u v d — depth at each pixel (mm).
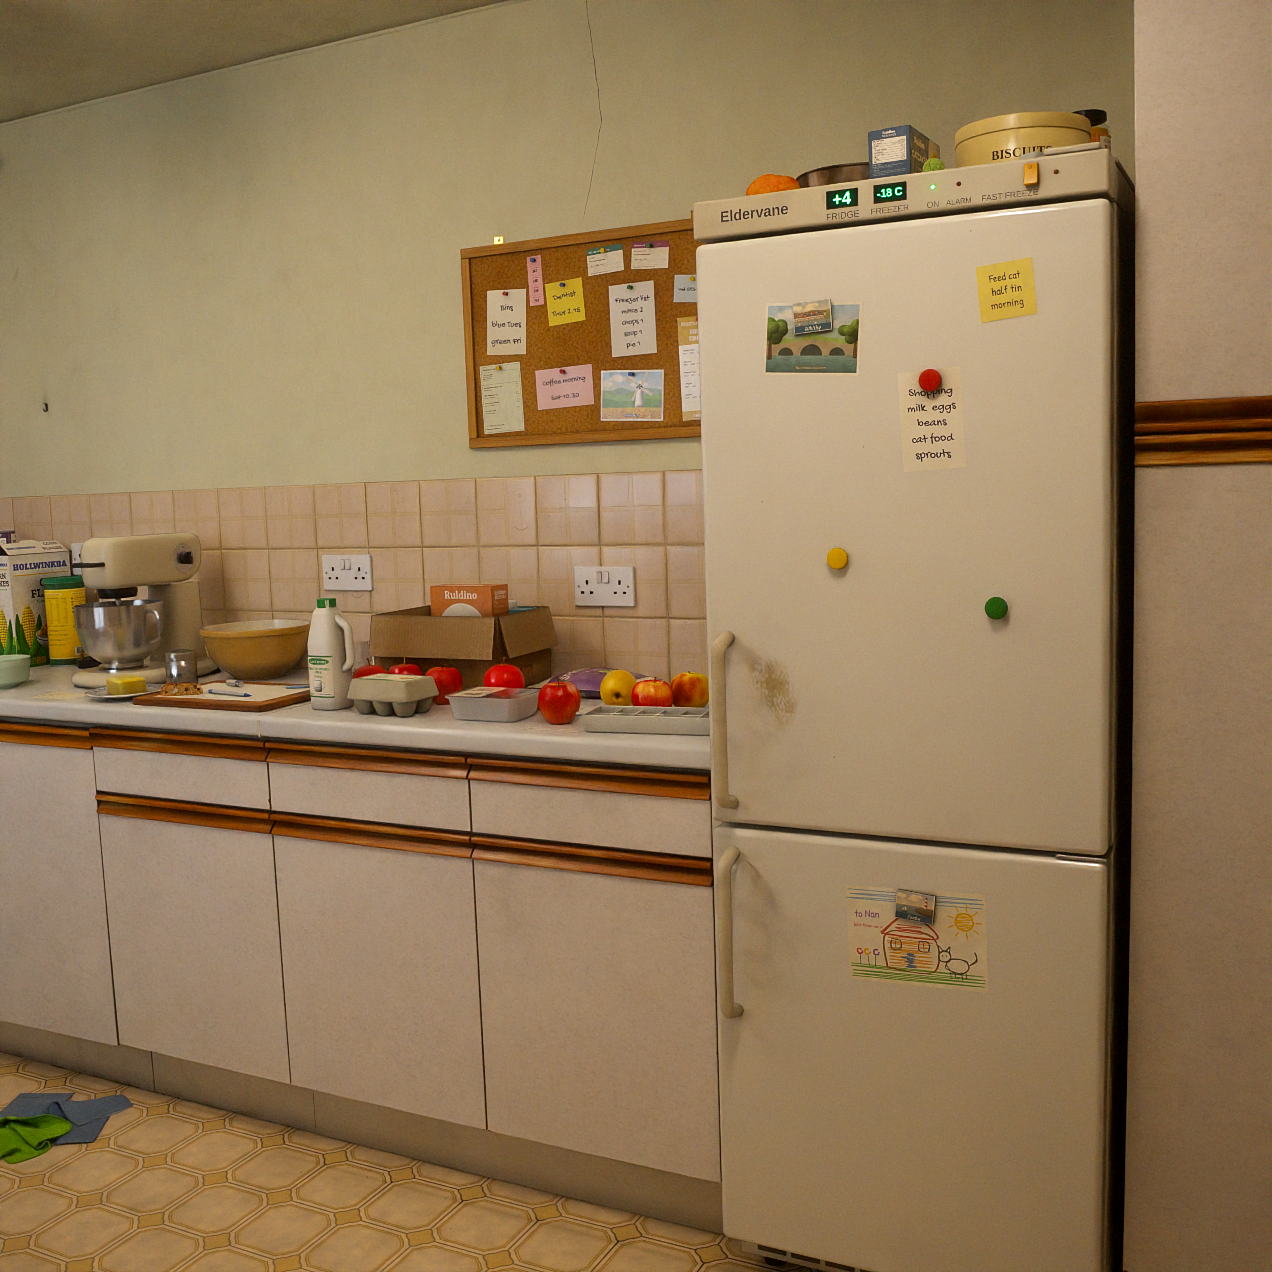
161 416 3402
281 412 3219
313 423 3178
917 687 1909
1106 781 1808
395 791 2475
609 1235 2354
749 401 1974
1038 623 1820
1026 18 2342
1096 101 2306
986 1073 1928
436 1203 2479
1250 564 1768
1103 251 1727
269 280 3189
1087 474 1768
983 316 1805
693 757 2164
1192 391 1776
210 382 3312
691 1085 2258
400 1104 2561
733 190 2630
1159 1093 1903
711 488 2019
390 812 2486
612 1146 2347
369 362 3082
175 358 3357
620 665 2865
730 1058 2119
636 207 2730
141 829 2800
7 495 3706
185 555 3184
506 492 2945
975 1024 1927
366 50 2986
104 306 3450
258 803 2637
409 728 2426
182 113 3255
